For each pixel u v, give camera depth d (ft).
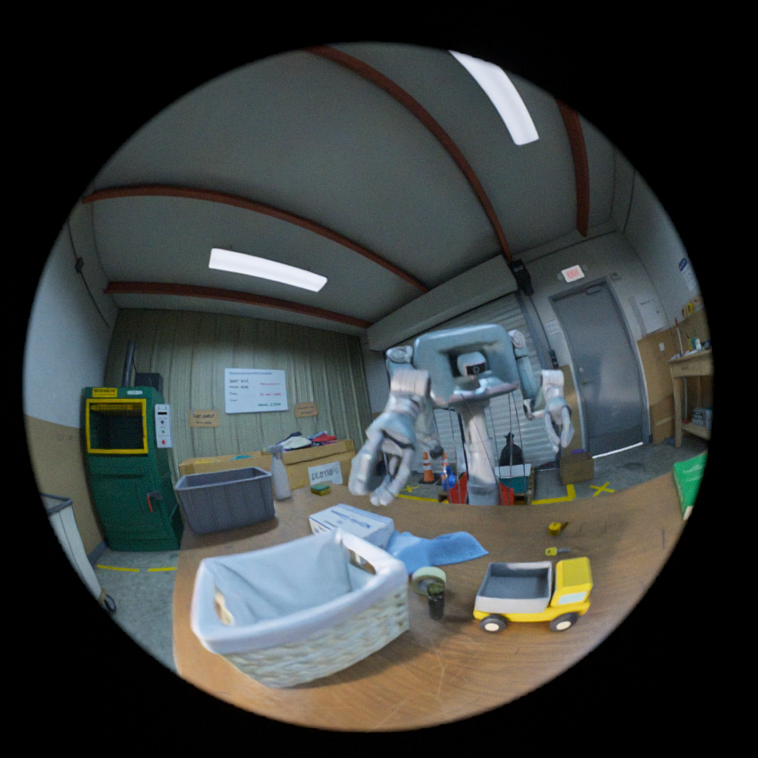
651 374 2.214
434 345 2.326
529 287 5.658
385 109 1.383
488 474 2.196
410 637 0.395
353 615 0.356
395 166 3.029
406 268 7.532
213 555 0.976
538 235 4.786
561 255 4.710
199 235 3.442
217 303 6.790
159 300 4.901
